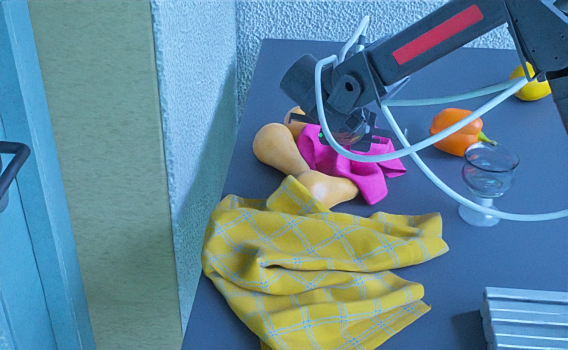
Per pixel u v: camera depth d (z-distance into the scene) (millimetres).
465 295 941
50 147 1065
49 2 955
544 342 823
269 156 1148
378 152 1123
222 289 929
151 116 1041
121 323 1296
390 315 908
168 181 1105
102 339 1325
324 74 932
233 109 1695
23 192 1057
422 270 980
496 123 1300
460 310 919
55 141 1082
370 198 1087
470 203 837
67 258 1163
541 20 693
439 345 871
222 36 1470
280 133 1150
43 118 1033
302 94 945
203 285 954
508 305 871
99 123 1056
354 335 880
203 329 890
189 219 1235
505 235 1042
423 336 883
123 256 1202
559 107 740
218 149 1506
